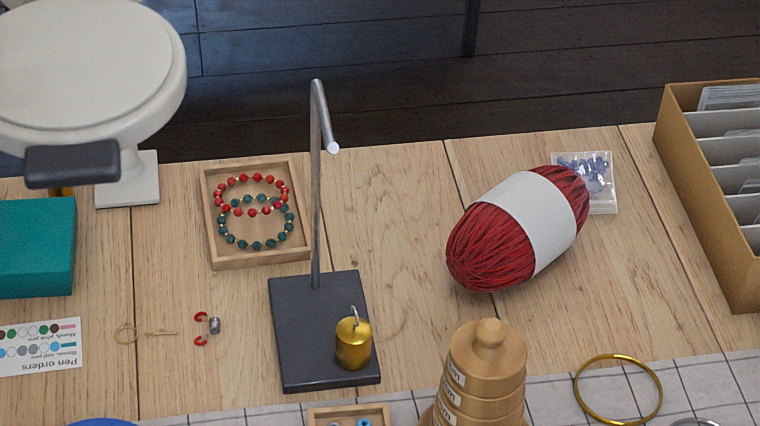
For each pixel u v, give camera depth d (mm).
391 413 983
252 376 1008
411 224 1140
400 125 2395
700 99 1176
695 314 1070
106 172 637
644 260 1115
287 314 1041
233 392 995
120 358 1016
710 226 1105
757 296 1057
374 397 994
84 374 1003
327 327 1032
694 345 1045
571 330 1053
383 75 2505
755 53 2601
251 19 2630
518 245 1032
